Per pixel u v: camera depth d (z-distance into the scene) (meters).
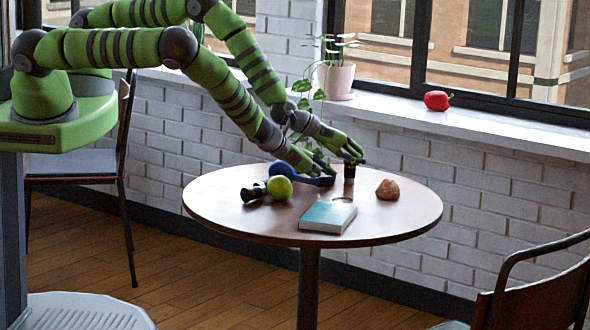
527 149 3.314
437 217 2.684
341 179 2.990
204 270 4.247
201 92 4.410
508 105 3.655
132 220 4.804
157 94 4.568
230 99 2.520
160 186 4.670
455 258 3.809
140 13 2.872
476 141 3.420
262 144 2.688
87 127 2.692
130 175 4.777
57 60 2.484
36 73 2.540
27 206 4.278
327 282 4.175
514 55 3.606
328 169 2.800
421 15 3.796
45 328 3.035
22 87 2.560
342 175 3.032
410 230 2.572
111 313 3.160
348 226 2.582
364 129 3.944
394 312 3.909
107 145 4.831
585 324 3.550
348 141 2.840
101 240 4.543
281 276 4.218
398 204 2.778
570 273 2.292
